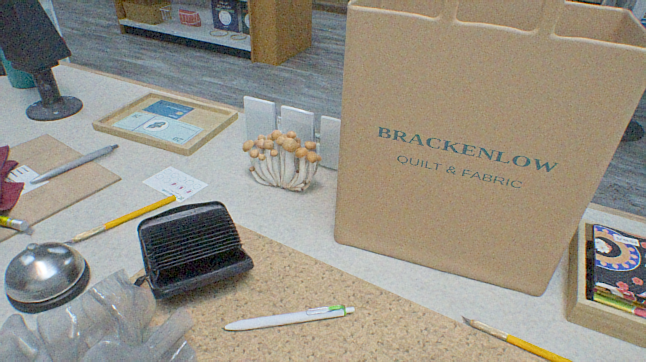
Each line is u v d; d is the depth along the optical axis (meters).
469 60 0.387
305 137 0.689
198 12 3.663
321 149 0.689
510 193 0.446
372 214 0.523
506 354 0.443
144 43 3.823
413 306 0.488
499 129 0.413
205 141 0.751
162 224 0.508
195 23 3.797
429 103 0.421
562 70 0.365
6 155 0.678
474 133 0.423
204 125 0.795
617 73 0.353
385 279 0.523
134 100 0.842
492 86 0.393
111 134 0.763
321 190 0.661
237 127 0.806
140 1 4.024
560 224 0.447
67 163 0.661
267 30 3.377
